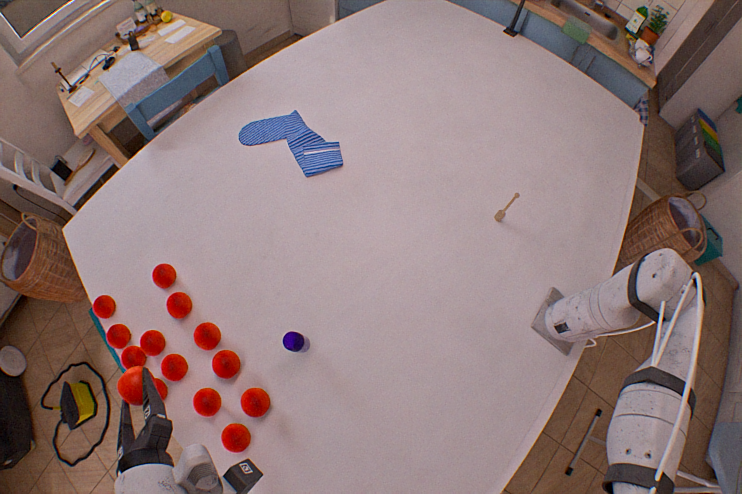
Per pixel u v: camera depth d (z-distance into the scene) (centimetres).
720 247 127.7
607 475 18.6
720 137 155.6
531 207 69.4
